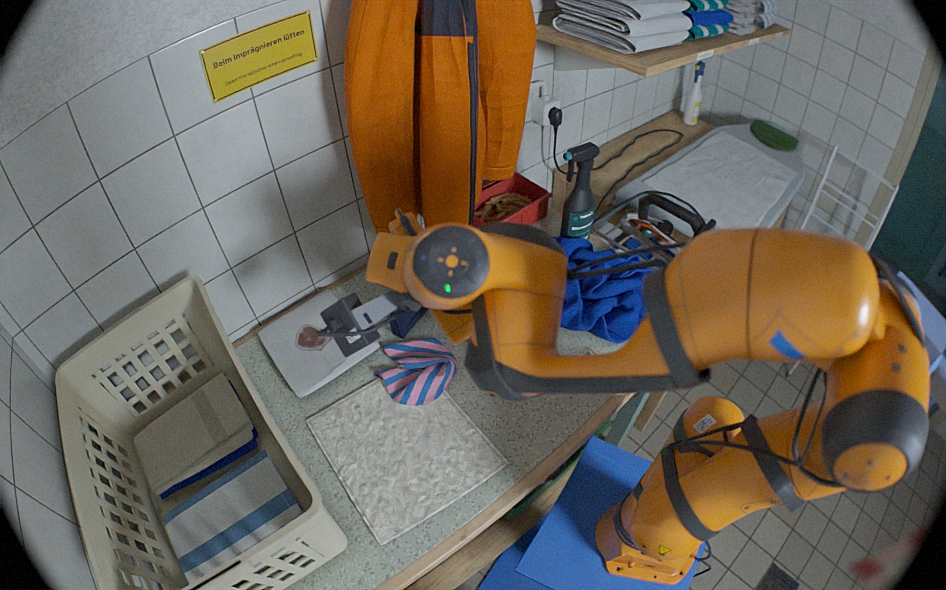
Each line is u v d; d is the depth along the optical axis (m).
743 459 0.423
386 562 0.610
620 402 0.797
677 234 1.032
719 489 0.438
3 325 0.489
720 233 0.336
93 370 0.622
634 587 0.707
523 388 0.458
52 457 0.481
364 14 0.596
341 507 0.674
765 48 1.500
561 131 1.290
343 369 0.838
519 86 0.880
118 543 0.438
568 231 1.038
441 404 0.805
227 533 0.573
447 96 0.759
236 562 0.395
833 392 0.281
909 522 1.105
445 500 0.681
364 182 0.819
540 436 0.759
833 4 1.121
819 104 1.425
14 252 0.468
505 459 0.728
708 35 0.963
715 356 0.336
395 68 0.710
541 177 1.350
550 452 0.737
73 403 0.562
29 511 0.336
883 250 2.268
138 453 0.707
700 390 1.759
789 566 1.167
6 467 0.334
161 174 0.628
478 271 0.429
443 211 0.896
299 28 0.654
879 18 0.980
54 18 0.351
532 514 1.308
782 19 1.354
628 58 0.816
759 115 1.705
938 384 1.240
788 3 1.287
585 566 0.750
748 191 1.244
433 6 0.659
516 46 0.802
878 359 0.247
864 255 0.252
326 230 0.945
